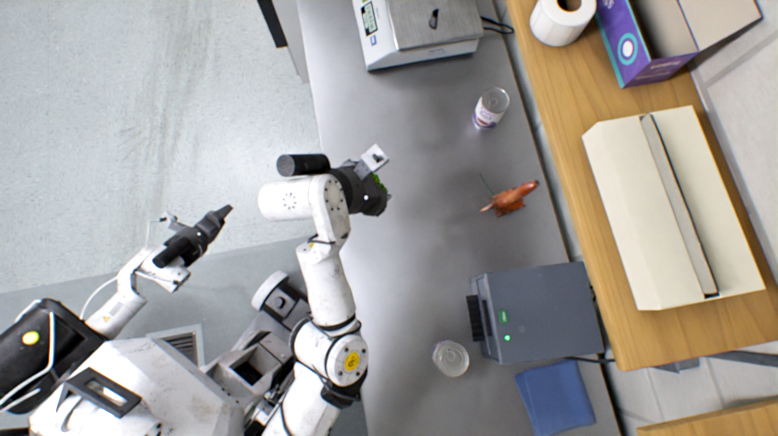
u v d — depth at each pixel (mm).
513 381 1050
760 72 562
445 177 1178
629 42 627
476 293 1039
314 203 597
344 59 1270
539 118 1246
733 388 708
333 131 1214
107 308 948
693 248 538
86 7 2376
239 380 1073
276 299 1735
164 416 622
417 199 1164
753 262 551
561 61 679
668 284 545
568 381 1035
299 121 2200
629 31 623
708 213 567
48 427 598
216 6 2371
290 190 617
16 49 2315
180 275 1007
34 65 2291
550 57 681
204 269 2016
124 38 2327
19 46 2320
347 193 679
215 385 755
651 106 659
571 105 660
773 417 552
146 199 2105
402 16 1176
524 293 925
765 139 572
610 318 584
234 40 2318
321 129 1216
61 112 2223
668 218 565
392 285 1109
